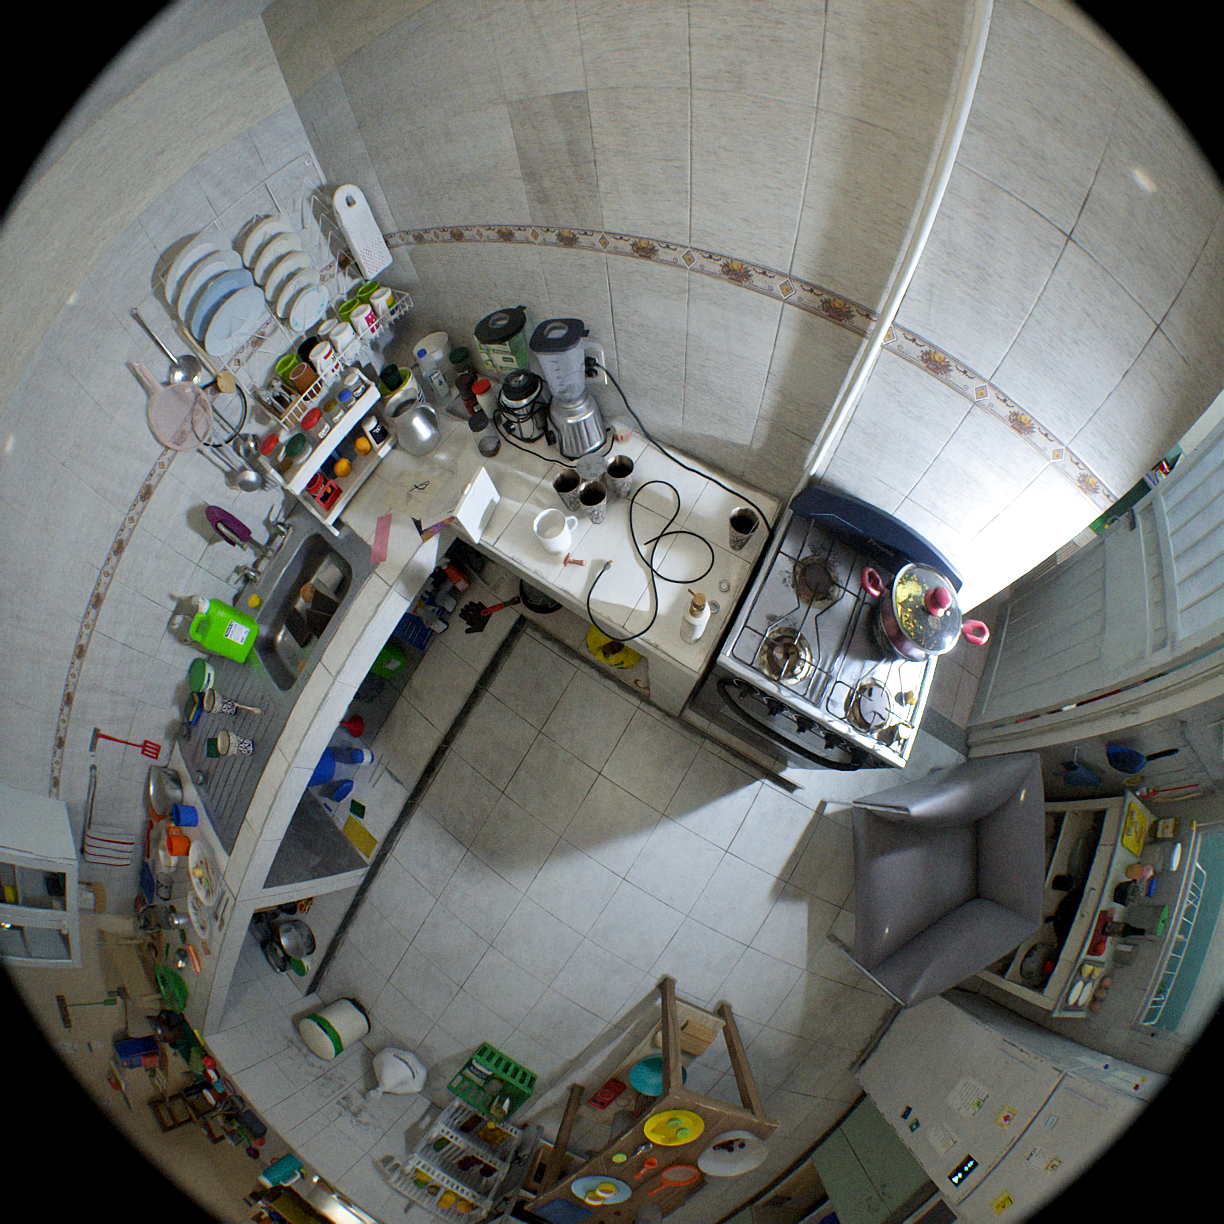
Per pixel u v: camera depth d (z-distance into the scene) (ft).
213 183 1.161
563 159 1.744
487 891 4.995
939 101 0.536
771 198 1.468
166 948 1.779
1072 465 1.341
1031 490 1.698
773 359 2.386
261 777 2.875
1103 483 1.205
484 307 3.416
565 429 3.497
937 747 5.137
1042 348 1.086
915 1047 2.469
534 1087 3.567
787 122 1.049
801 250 1.641
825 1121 2.701
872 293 1.596
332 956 4.415
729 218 1.699
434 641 6.163
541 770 5.650
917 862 3.304
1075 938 1.627
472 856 5.205
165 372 1.827
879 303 1.616
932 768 4.968
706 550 3.383
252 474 3.009
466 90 1.347
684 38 0.818
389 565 3.599
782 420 2.778
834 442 2.630
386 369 3.712
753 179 1.421
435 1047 3.830
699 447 3.601
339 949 4.488
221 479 2.973
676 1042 2.850
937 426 1.949
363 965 4.404
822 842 4.897
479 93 1.365
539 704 6.012
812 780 5.257
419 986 4.322
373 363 4.214
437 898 4.949
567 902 4.903
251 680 3.258
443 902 4.925
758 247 1.769
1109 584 2.758
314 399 3.449
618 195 1.867
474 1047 3.884
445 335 4.062
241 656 3.263
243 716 3.110
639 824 5.275
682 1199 1.172
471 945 4.653
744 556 3.337
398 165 2.063
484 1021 4.109
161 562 2.507
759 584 3.025
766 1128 1.591
